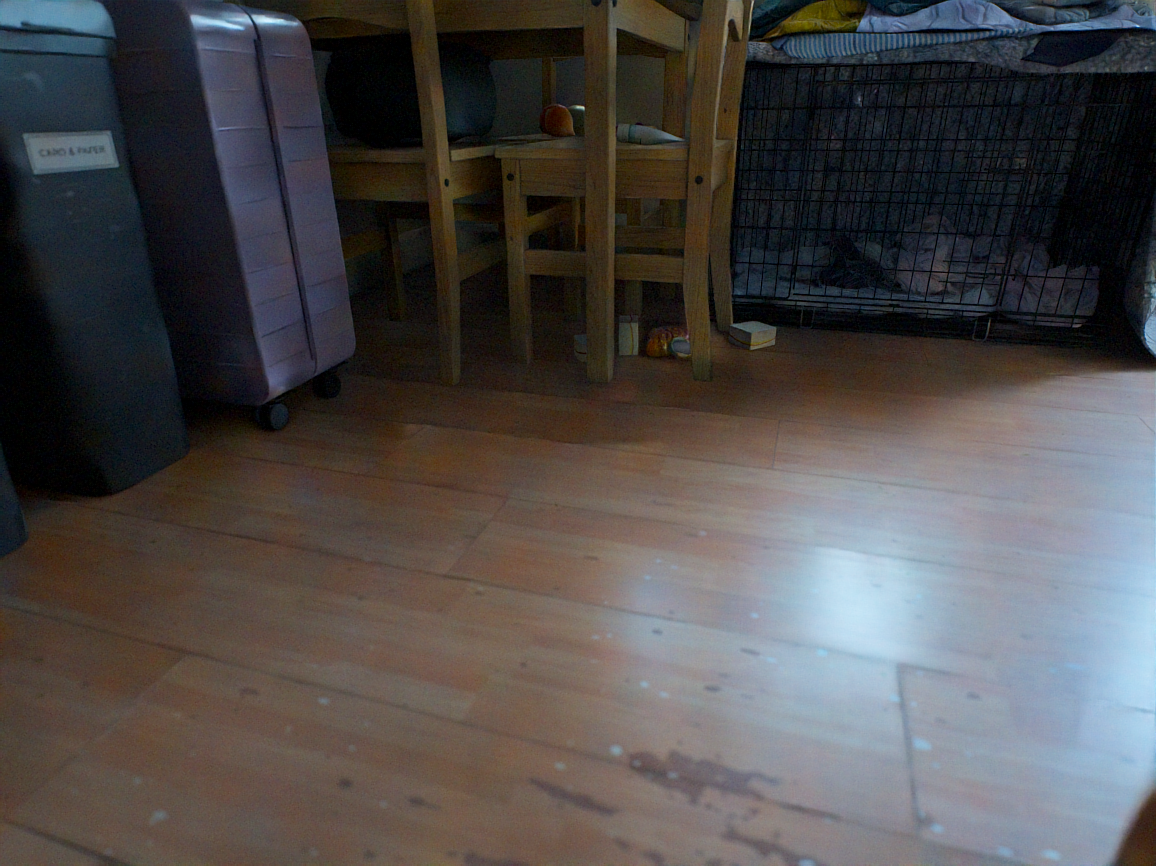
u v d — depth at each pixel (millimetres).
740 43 1519
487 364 1579
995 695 679
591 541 929
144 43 996
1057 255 1977
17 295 911
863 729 644
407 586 846
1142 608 793
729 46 1528
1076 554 889
